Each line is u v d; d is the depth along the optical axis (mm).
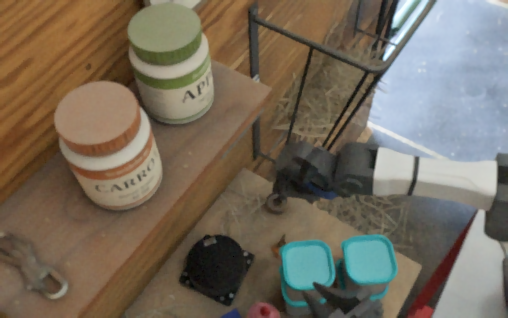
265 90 706
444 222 2114
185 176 629
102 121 517
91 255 572
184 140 660
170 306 1056
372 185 840
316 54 1317
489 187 781
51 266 558
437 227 2102
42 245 580
